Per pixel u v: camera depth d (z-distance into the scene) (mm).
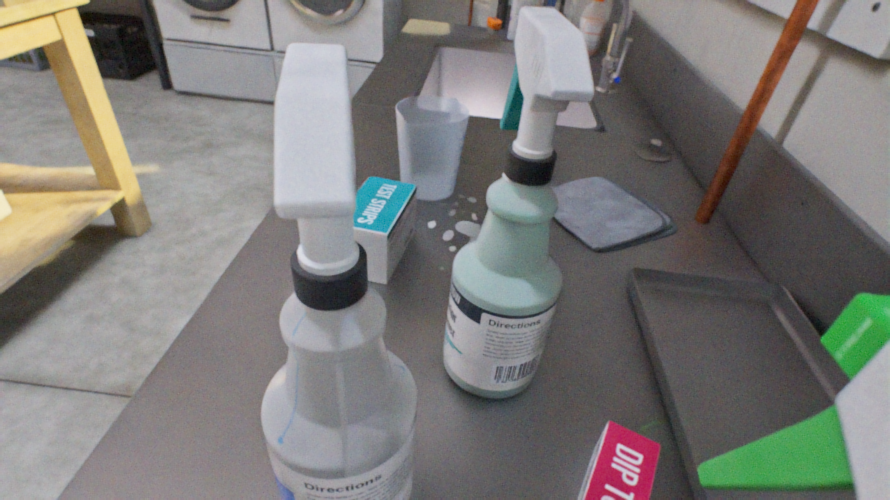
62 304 1662
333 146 155
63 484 1193
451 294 397
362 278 218
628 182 786
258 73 3081
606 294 556
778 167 604
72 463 1236
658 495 371
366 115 916
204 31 2962
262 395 412
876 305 102
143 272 1823
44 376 1431
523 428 407
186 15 2915
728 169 648
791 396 454
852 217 482
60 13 1493
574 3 2291
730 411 435
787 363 488
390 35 3122
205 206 2205
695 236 672
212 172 2452
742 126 616
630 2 1028
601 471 340
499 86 1411
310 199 148
